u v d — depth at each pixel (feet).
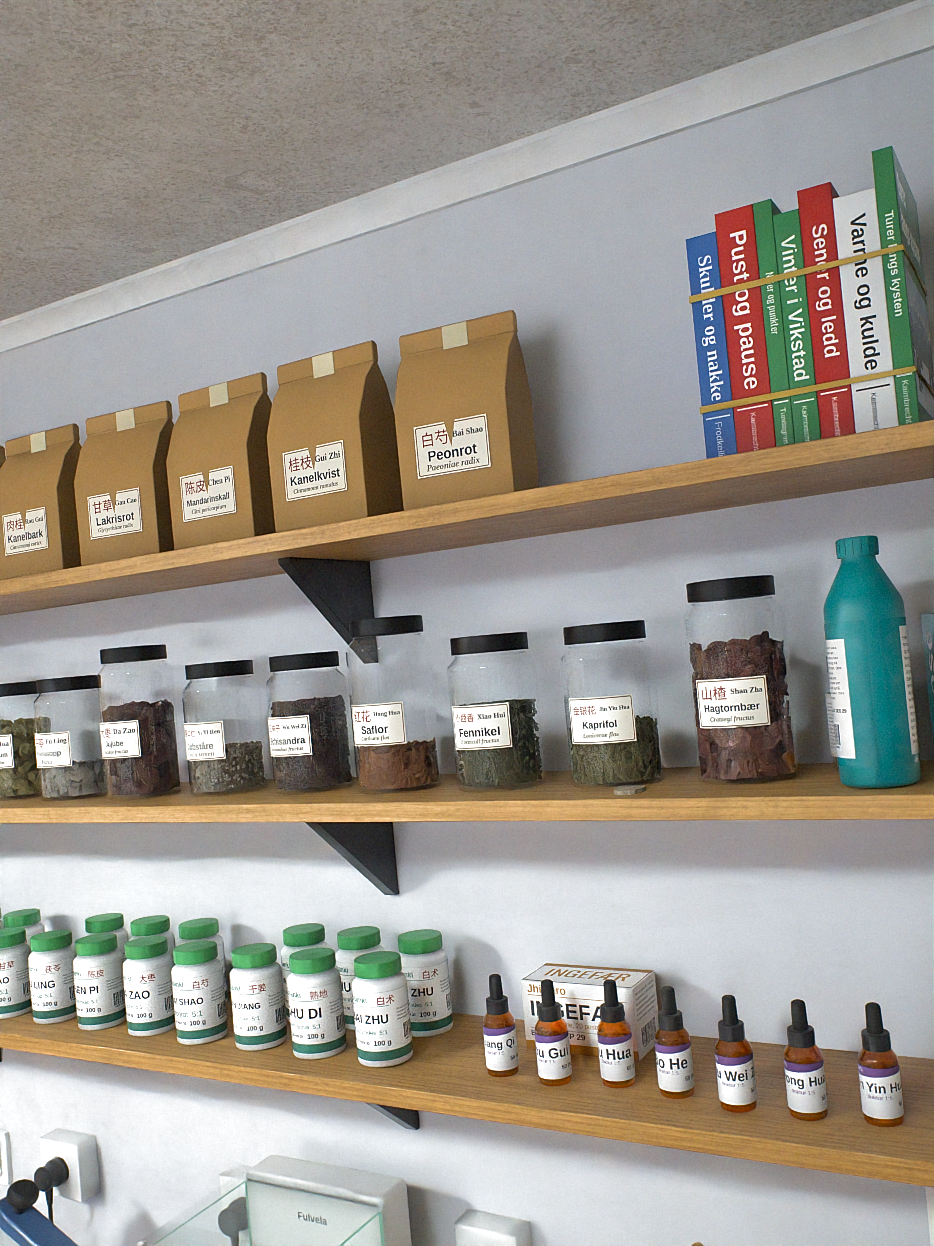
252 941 4.870
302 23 3.168
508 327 3.777
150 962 4.424
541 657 4.135
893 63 3.475
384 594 4.479
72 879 5.436
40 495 4.759
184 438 4.376
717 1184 3.845
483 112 3.784
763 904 3.742
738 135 3.723
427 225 4.338
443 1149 4.401
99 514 4.578
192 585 4.897
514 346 3.792
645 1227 3.982
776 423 3.099
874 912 3.564
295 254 4.630
